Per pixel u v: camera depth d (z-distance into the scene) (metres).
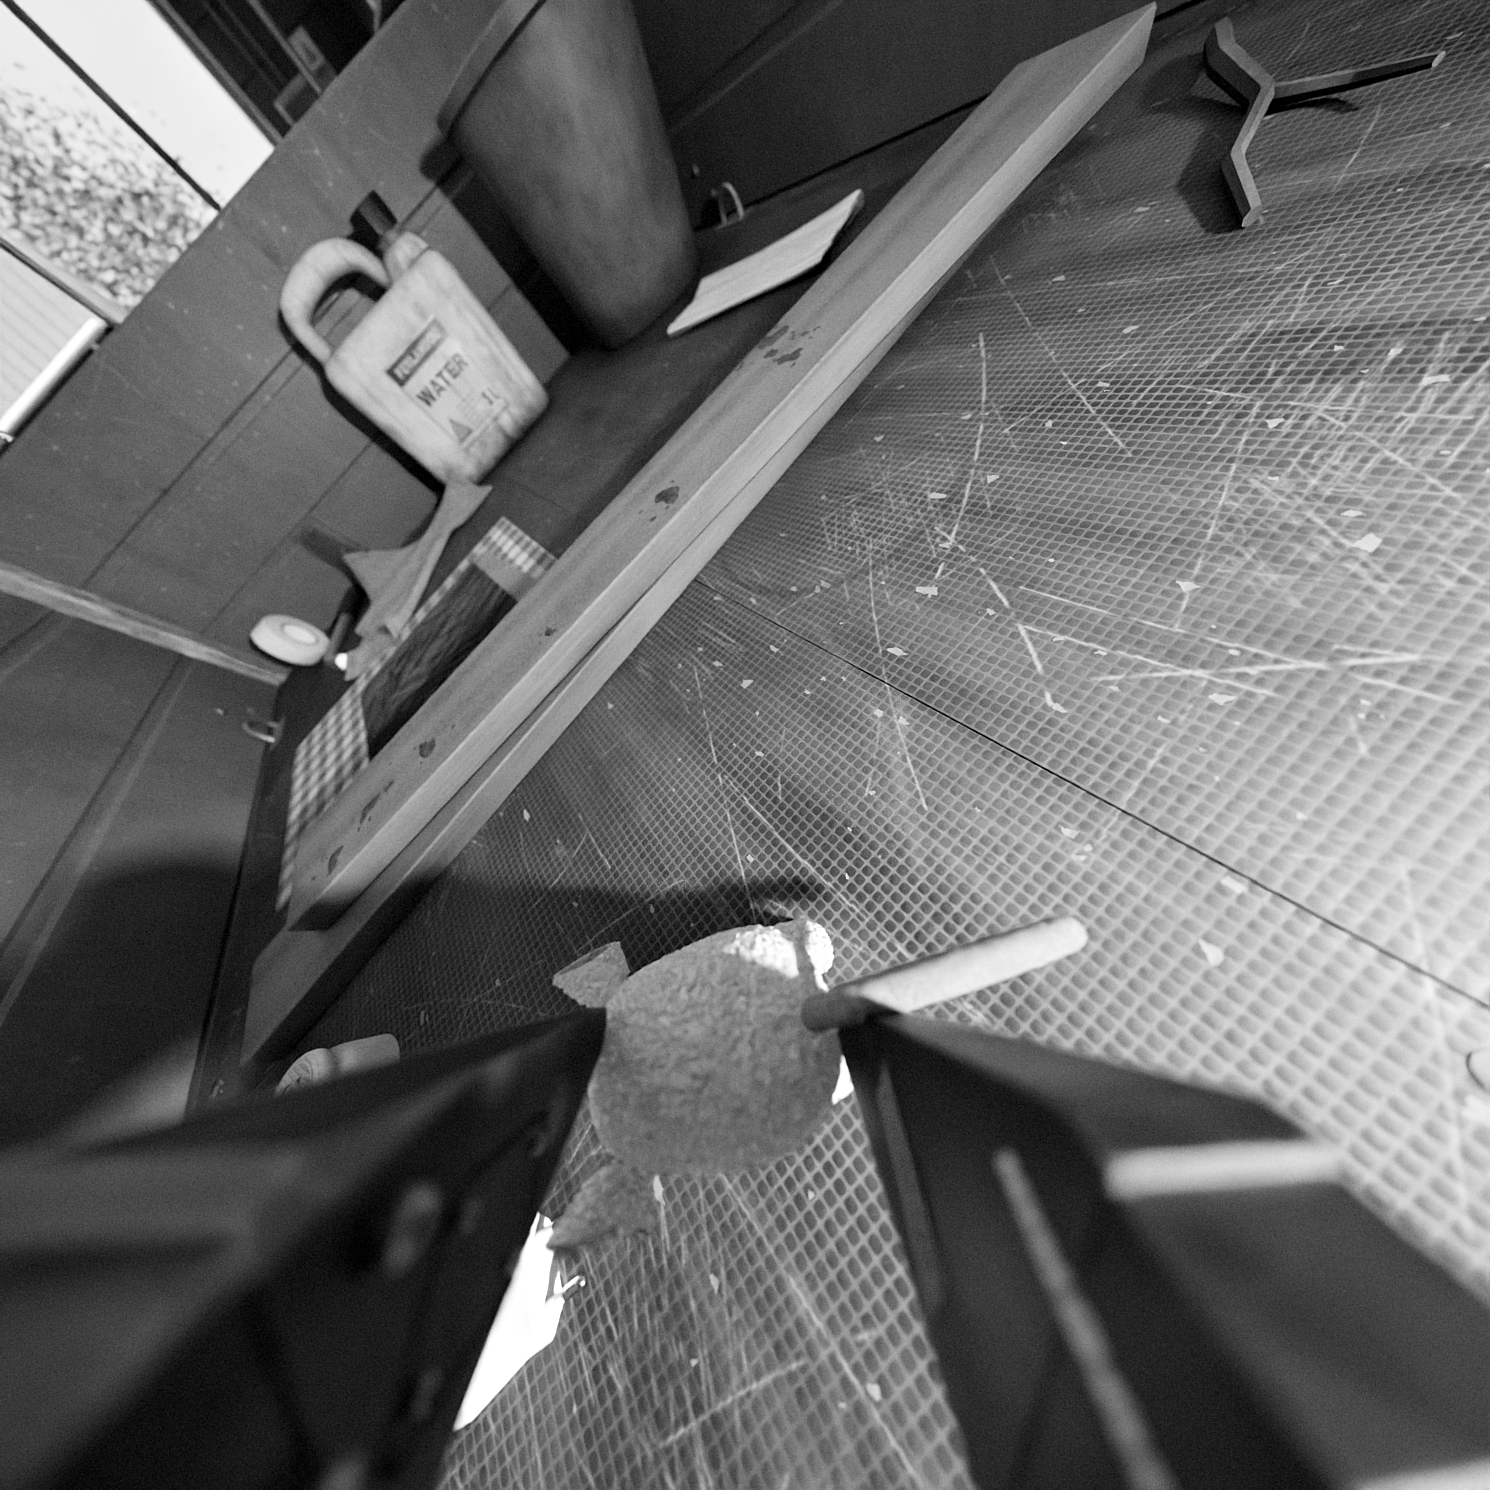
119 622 0.594
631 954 0.186
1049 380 0.211
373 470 0.673
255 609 0.678
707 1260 0.129
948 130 0.392
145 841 0.413
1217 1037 0.101
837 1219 0.119
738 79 0.496
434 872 0.272
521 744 0.263
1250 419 0.157
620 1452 0.120
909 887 0.146
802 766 0.185
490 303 0.651
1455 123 0.168
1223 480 0.153
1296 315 0.166
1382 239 0.162
